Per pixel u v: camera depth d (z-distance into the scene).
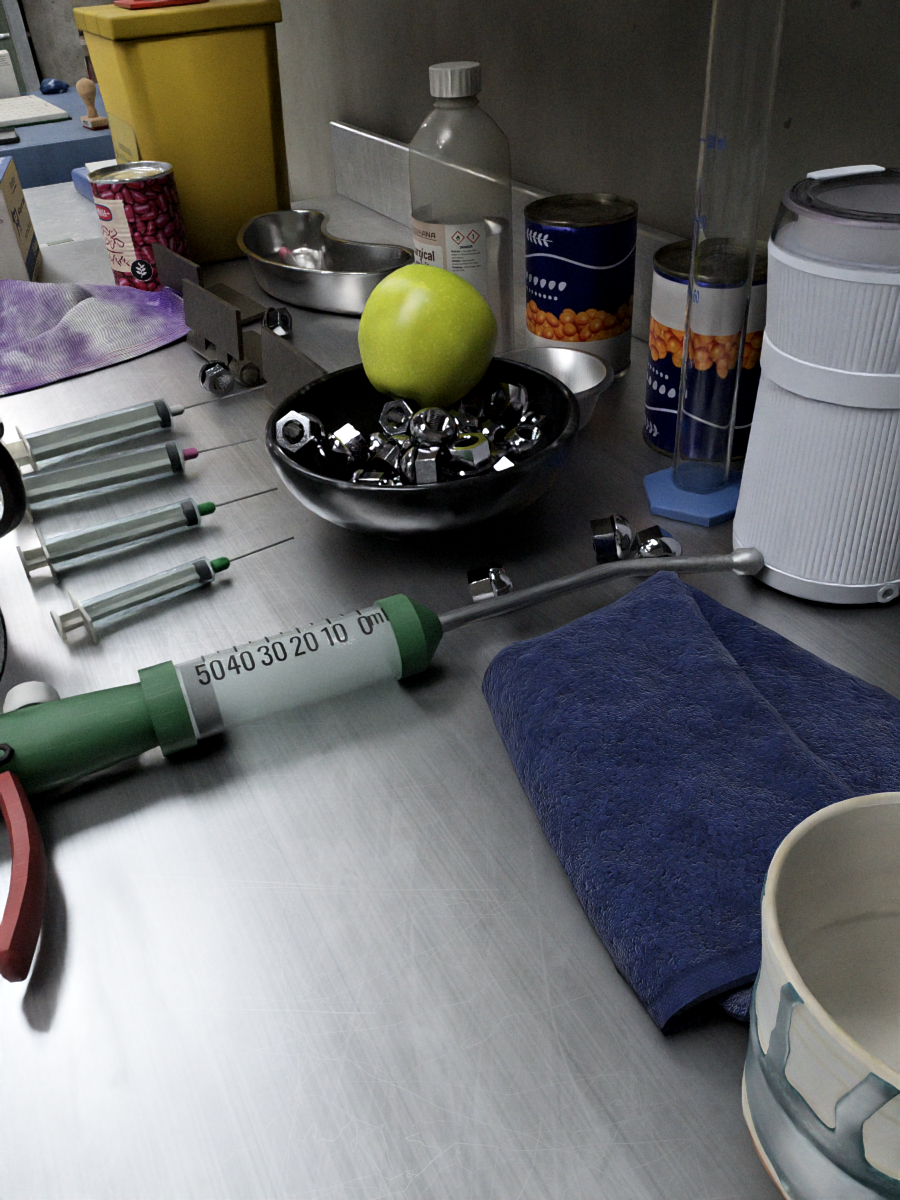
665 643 0.384
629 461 0.586
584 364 0.636
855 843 0.237
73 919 0.338
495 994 0.306
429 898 0.337
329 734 0.407
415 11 0.916
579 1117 0.273
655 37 0.648
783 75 0.566
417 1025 0.299
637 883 0.311
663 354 0.558
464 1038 0.294
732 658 0.374
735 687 0.362
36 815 0.379
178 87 0.874
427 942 0.322
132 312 0.804
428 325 0.512
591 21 0.700
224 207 0.948
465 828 0.361
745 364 0.542
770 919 0.206
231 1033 0.300
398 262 0.842
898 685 0.410
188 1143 0.274
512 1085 0.282
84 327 0.783
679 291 0.530
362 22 1.021
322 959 0.320
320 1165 0.267
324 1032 0.299
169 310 0.844
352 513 0.473
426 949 0.320
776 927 0.204
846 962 0.261
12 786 0.356
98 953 0.327
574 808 0.338
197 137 0.903
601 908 0.311
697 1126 0.269
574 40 0.723
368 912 0.333
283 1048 0.295
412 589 0.490
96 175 0.875
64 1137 0.277
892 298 0.370
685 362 0.495
